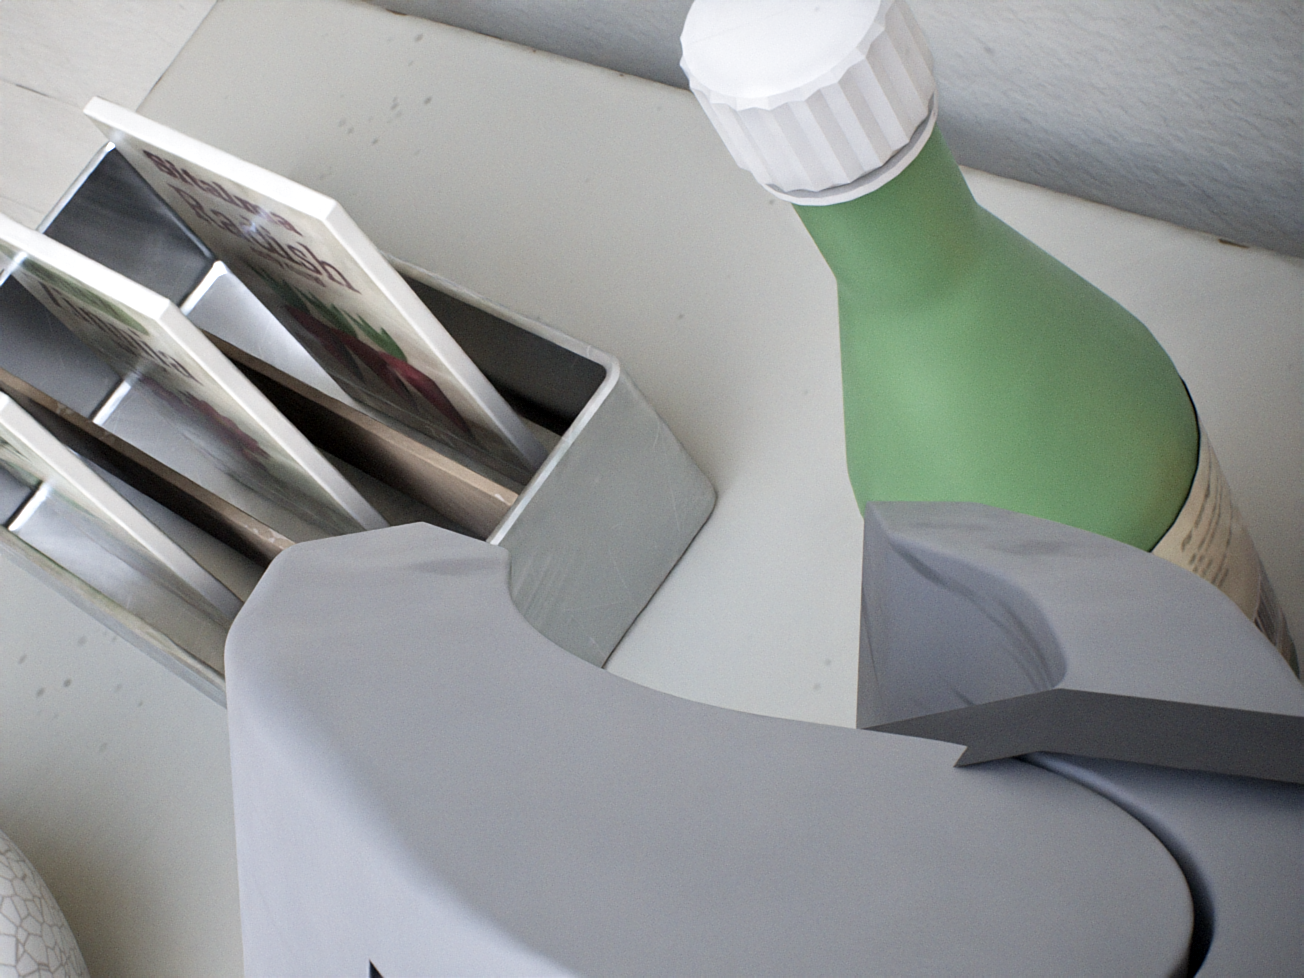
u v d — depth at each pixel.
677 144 0.573
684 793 0.162
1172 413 0.356
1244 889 0.149
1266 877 0.150
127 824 0.545
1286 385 0.465
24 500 0.606
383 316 0.478
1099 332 0.345
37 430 0.465
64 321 0.530
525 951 0.144
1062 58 0.514
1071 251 0.504
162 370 0.499
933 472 0.347
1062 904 0.147
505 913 0.147
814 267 0.534
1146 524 0.356
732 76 0.292
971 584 0.208
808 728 0.171
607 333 0.553
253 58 0.665
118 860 0.540
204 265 0.619
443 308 0.518
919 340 0.330
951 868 0.152
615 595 0.497
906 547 0.219
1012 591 0.201
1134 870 0.151
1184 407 0.360
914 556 0.218
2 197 1.301
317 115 0.640
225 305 0.612
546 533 0.474
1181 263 0.490
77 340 0.599
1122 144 0.528
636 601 0.503
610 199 0.574
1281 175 0.501
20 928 0.466
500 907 0.148
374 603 0.201
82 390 0.606
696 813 0.159
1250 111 0.488
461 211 0.596
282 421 0.482
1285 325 0.471
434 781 0.165
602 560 0.490
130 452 0.540
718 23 0.298
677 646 0.500
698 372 0.534
